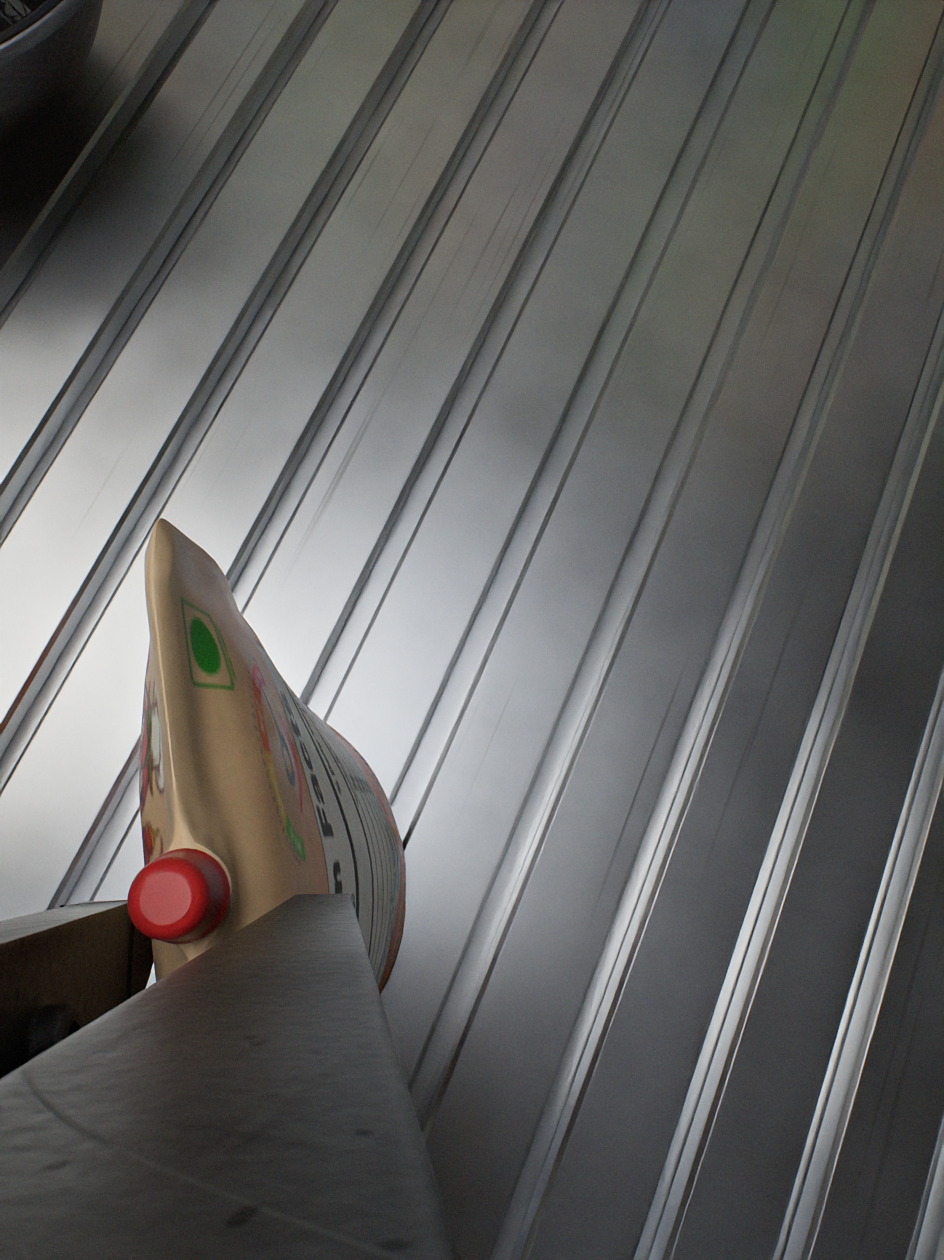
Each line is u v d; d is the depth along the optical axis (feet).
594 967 0.940
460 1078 0.898
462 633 1.006
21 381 1.018
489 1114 0.894
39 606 0.961
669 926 0.956
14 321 1.034
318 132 1.139
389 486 1.038
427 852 0.946
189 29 1.193
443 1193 0.872
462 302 1.105
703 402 1.155
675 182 1.230
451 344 1.090
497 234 1.133
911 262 1.194
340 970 0.203
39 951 0.277
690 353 1.124
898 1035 0.956
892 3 1.298
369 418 1.055
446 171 1.151
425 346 1.085
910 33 1.289
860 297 1.191
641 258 1.195
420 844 0.947
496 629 1.017
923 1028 0.960
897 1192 0.919
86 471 1.002
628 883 1.001
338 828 0.518
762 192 1.194
